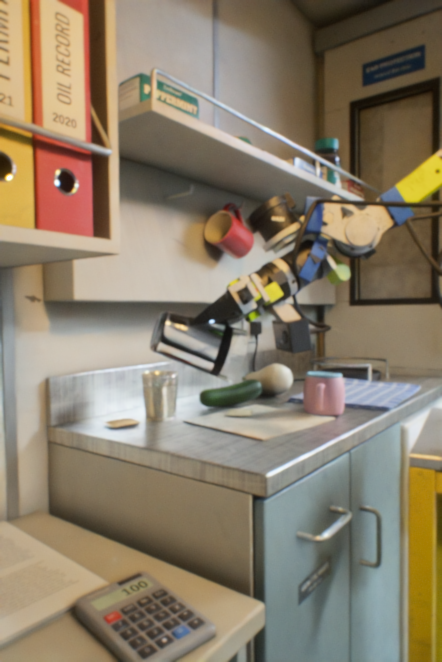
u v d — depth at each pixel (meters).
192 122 0.776
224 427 0.857
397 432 1.043
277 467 0.643
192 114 0.874
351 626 0.855
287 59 1.584
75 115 0.595
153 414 0.922
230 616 0.569
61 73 0.579
